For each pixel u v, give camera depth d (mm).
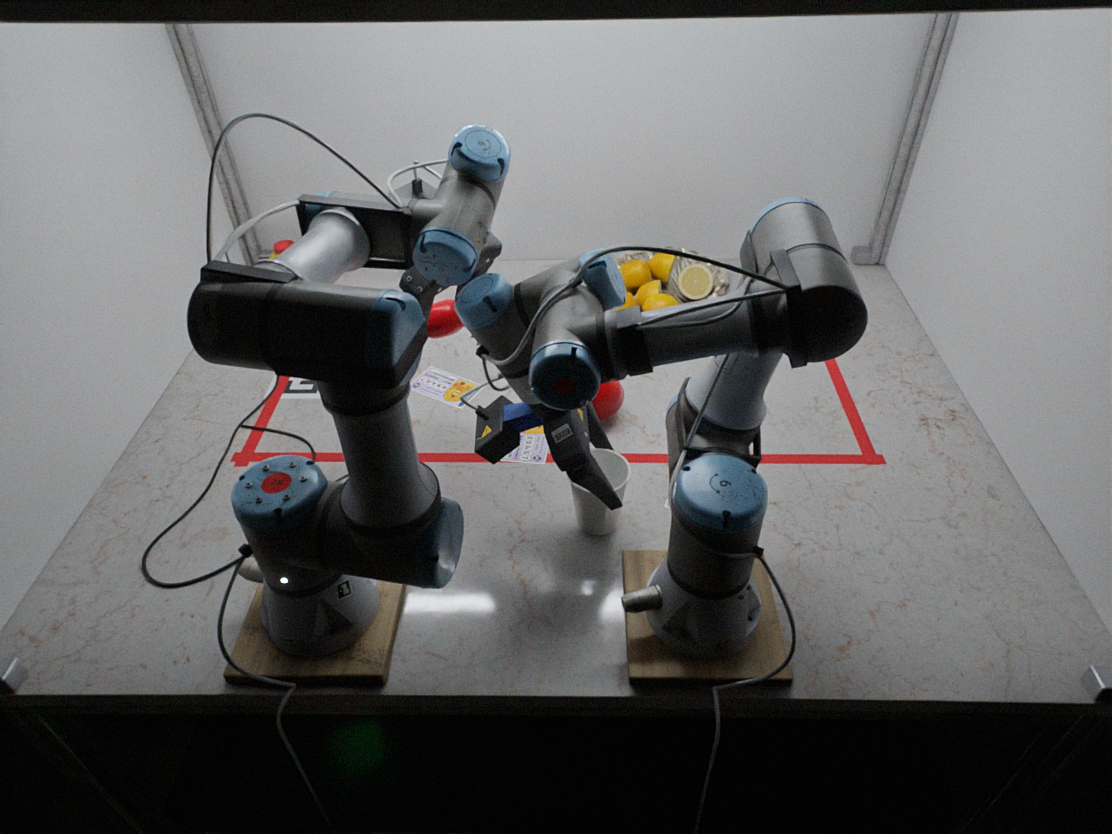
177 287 1254
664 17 376
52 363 962
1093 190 881
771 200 1428
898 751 1243
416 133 1357
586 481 846
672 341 632
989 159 1102
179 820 1181
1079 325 903
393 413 626
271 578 776
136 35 1146
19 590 908
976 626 863
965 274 1168
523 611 887
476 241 747
